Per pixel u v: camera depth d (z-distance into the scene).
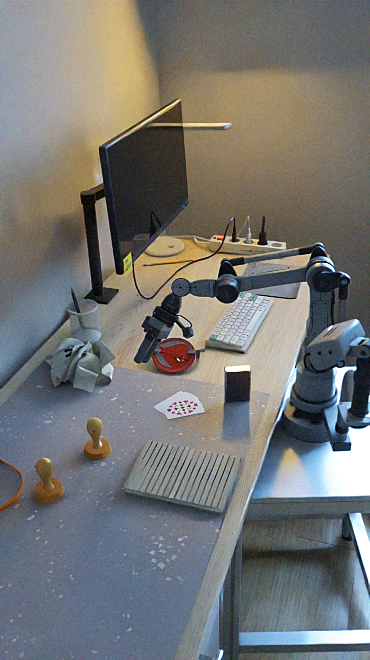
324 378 1.448
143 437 1.415
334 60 2.145
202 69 2.297
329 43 2.125
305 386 1.465
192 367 1.651
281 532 2.109
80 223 1.935
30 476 1.319
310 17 2.105
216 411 1.488
